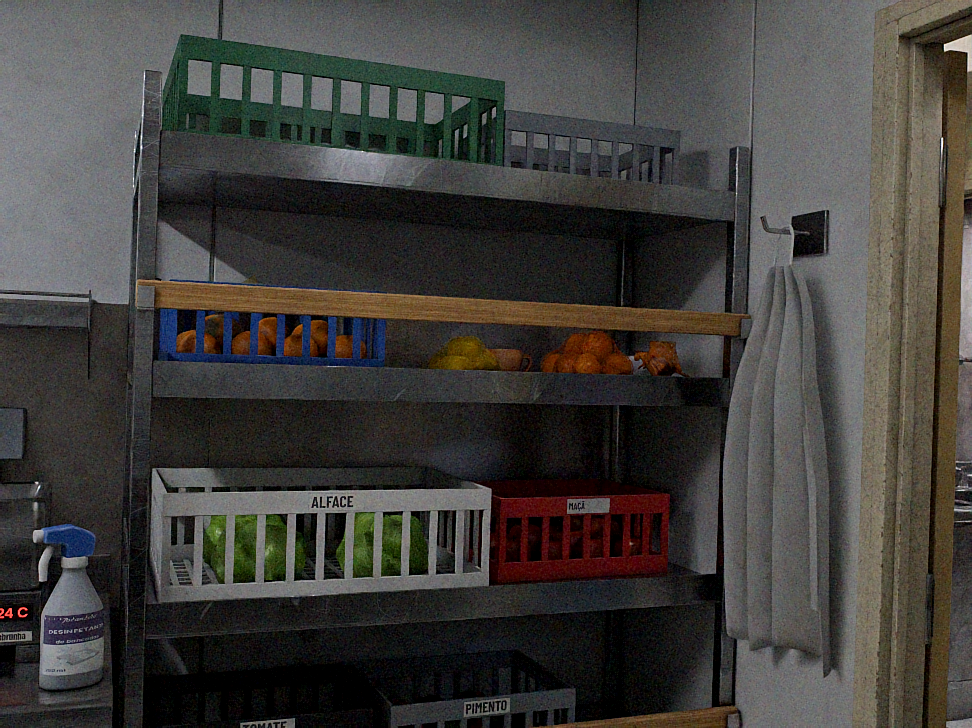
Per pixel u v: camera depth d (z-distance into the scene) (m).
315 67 1.773
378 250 2.287
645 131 2.107
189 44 1.692
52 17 2.035
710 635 2.144
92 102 2.065
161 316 2.032
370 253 2.280
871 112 1.735
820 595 1.736
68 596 1.515
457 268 2.356
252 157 1.691
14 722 1.430
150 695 2.016
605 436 2.499
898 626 1.671
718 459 2.136
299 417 2.225
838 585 1.779
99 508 2.078
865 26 1.754
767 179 2.005
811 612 1.801
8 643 1.626
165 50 2.115
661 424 2.357
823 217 1.830
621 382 1.949
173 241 2.126
